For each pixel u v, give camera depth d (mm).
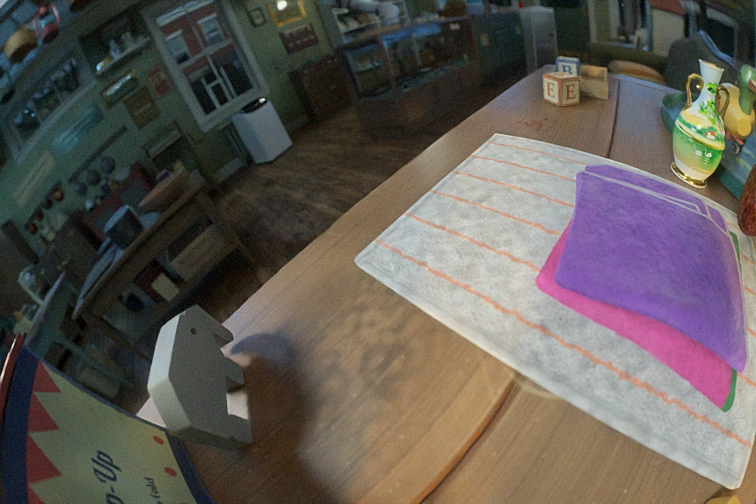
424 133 2187
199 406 99
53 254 1479
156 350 106
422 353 134
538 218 166
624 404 75
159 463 85
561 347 106
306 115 3771
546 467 76
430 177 248
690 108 104
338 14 3110
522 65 3299
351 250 209
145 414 145
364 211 241
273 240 1707
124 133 2086
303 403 131
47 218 1551
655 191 132
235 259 1706
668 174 152
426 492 86
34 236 1424
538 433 88
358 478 96
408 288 161
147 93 2100
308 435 117
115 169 2151
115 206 2033
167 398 87
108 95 1729
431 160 271
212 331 148
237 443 111
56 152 1438
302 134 3427
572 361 99
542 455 80
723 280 66
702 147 103
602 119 244
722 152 90
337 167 2197
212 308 1418
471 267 157
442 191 219
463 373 120
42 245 1383
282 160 2870
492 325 127
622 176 154
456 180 224
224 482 102
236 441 109
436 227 190
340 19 3390
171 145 2350
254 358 162
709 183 124
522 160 218
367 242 209
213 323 154
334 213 1695
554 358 104
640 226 113
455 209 198
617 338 96
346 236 223
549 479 72
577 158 197
